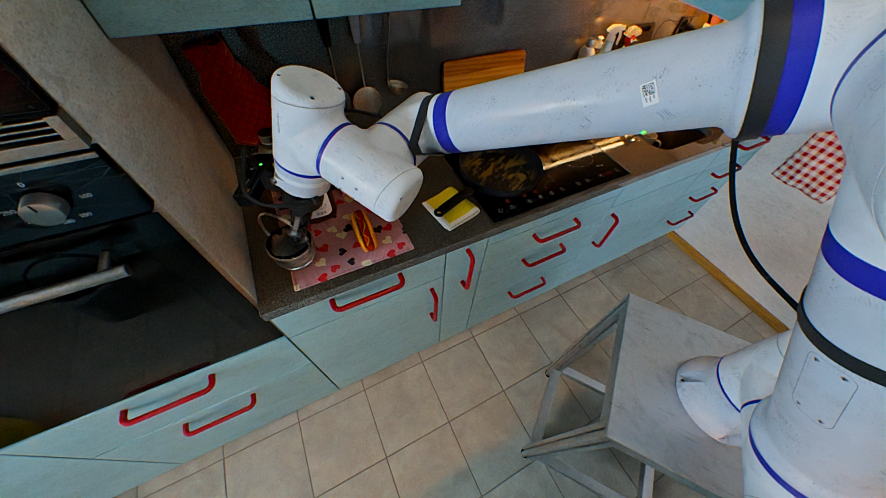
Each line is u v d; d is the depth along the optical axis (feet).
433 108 1.601
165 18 1.628
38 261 1.395
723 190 5.855
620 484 4.271
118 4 1.522
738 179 5.590
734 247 6.012
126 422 2.414
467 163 3.466
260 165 1.887
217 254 1.948
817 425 1.115
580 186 3.378
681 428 2.326
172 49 2.476
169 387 2.529
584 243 4.634
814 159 4.473
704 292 6.260
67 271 1.486
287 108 1.389
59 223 1.240
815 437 1.155
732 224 5.911
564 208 3.285
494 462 4.336
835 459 1.143
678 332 2.796
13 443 2.205
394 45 3.209
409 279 3.022
